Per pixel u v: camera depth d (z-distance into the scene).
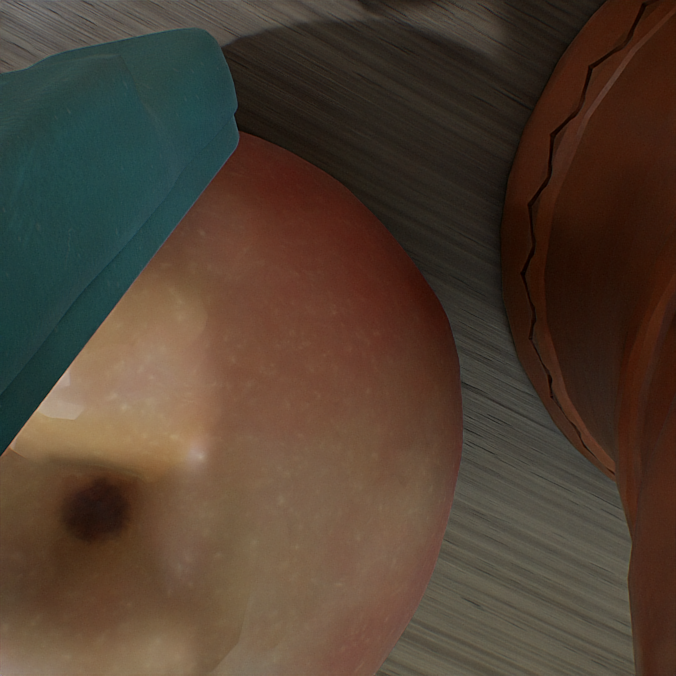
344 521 0.112
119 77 0.078
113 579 0.112
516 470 0.187
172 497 0.110
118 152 0.075
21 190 0.063
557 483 0.187
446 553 0.193
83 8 0.159
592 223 0.143
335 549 0.111
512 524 0.191
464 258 0.173
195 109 0.092
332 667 0.117
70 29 0.160
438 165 0.167
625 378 0.113
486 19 0.159
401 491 0.116
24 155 0.064
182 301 0.106
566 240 0.151
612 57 0.149
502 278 0.171
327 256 0.119
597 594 0.196
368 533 0.114
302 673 0.113
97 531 0.116
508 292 0.169
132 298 0.105
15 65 0.162
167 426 0.107
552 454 0.185
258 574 0.108
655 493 0.085
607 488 0.188
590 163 0.147
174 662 0.107
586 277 0.144
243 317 0.109
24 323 0.060
